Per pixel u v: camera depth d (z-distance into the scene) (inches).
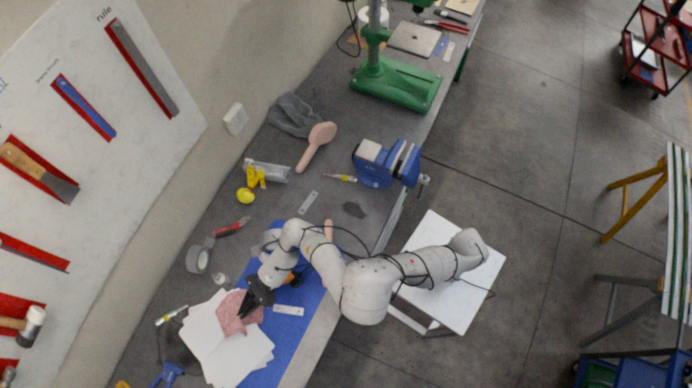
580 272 75.10
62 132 22.37
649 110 97.32
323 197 47.84
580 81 101.81
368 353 69.25
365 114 56.24
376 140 51.68
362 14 61.47
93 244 29.52
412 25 49.57
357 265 23.41
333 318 40.96
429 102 55.52
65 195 23.39
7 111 17.12
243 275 43.18
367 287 22.30
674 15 72.41
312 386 66.34
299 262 43.90
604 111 96.43
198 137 40.05
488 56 105.62
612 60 107.38
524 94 98.62
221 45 37.37
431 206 83.27
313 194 48.06
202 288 42.49
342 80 59.60
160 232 40.17
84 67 22.05
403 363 68.19
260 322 39.53
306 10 51.03
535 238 79.19
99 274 31.40
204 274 43.30
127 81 26.85
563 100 97.92
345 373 67.50
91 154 26.06
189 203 44.02
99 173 27.68
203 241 45.27
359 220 46.34
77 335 30.45
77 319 29.57
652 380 46.80
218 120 43.16
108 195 29.64
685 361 36.79
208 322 39.08
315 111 54.24
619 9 123.50
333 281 26.81
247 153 51.15
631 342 66.89
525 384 65.01
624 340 67.27
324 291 42.30
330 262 28.00
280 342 39.62
